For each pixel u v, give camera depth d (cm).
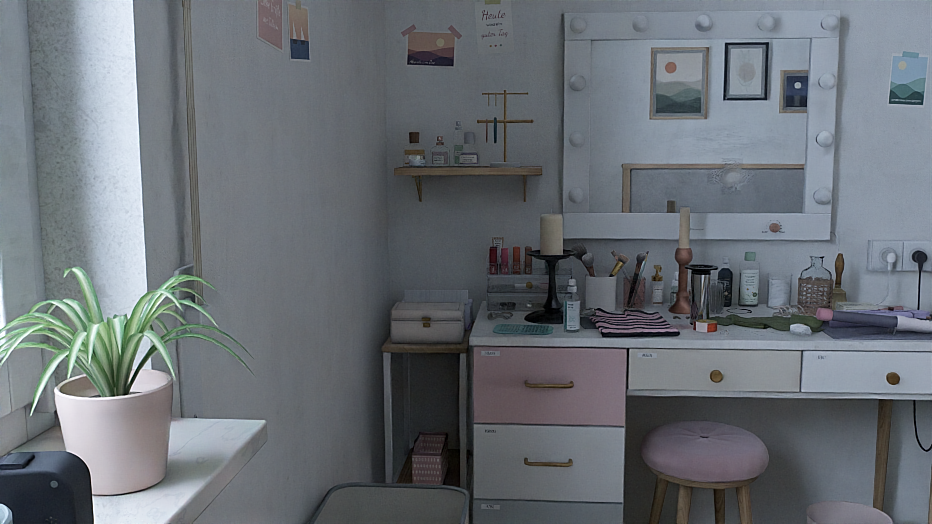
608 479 220.0
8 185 93.1
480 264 266.0
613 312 246.4
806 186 249.7
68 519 69.2
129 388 87.8
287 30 159.5
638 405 267.5
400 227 266.7
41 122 101.5
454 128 261.1
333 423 197.8
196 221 112.3
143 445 85.3
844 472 264.5
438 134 261.8
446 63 258.6
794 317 231.0
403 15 257.9
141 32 100.9
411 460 261.9
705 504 269.9
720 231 253.7
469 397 267.3
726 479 219.6
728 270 252.1
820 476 265.4
